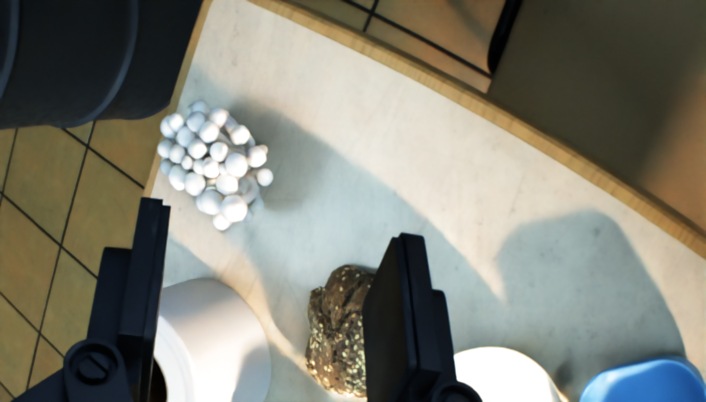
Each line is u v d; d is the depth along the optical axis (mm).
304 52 620
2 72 1255
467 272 585
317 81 621
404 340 160
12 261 2268
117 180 1881
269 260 707
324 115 627
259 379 728
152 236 163
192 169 695
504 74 796
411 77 567
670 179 707
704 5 626
